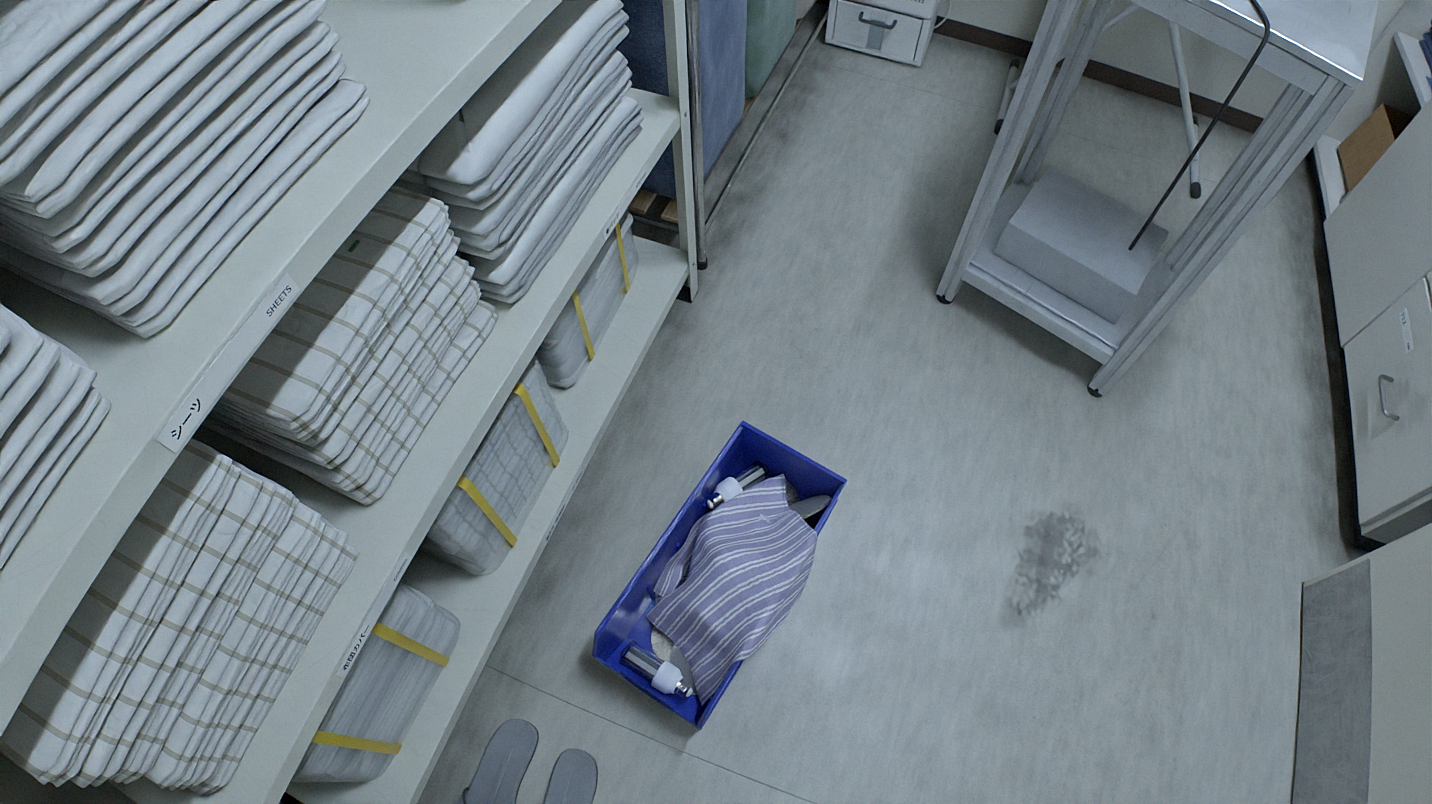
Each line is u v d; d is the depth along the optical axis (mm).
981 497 1382
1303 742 1118
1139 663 1223
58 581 371
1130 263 1375
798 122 1919
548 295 953
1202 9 854
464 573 1146
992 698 1191
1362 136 1726
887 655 1226
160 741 521
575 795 1079
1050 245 1390
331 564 701
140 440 416
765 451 1275
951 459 1422
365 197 550
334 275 682
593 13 882
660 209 1739
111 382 437
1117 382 1527
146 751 507
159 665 502
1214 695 1192
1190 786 1113
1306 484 1412
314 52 508
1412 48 1519
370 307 674
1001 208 1575
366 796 965
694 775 1119
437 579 1138
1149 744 1150
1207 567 1316
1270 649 1233
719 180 1795
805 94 1983
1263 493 1399
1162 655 1230
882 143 1888
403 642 911
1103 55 2018
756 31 1548
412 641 934
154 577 493
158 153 408
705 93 1320
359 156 549
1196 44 1872
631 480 1379
